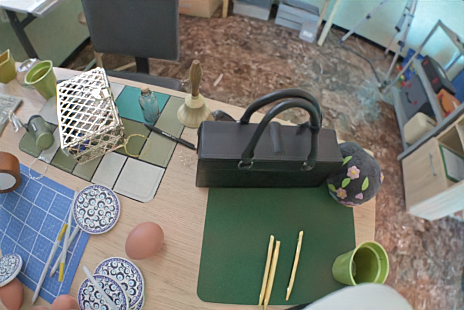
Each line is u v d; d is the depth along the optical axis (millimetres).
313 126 300
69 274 338
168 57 854
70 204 402
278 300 352
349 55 2012
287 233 413
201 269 372
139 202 423
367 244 335
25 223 368
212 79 1618
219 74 1650
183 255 385
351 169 376
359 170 366
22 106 513
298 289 363
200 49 1786
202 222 416
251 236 406
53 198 403
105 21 732
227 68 1690
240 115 540
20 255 335
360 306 94
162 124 510
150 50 830
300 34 1993
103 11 694
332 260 390
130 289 332
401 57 2155
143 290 335
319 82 1723
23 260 332
